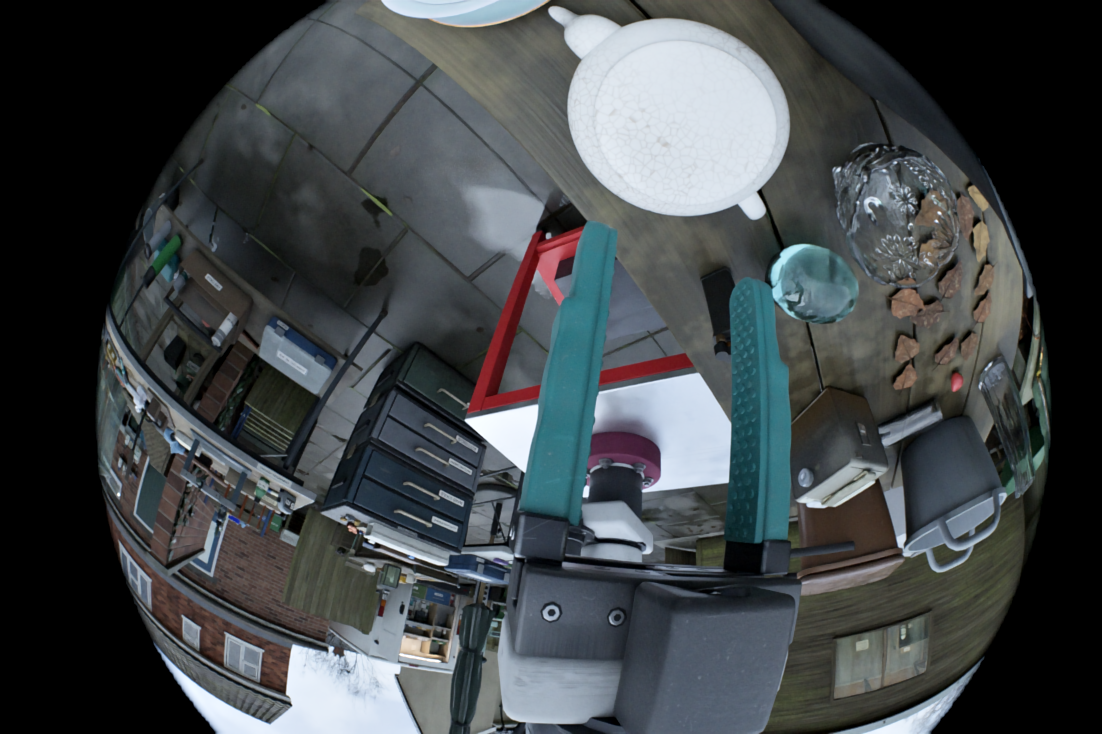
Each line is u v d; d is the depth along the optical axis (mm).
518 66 173
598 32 118
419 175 938
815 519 496
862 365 351
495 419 657
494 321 1444
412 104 736
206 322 959
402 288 1331
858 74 89
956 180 131
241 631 5590
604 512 519
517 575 80
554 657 70
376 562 3130
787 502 103
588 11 133
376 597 5317
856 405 377
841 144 173
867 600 2094
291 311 1462
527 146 226
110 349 361
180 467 1016
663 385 527
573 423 94
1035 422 846
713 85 120
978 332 250
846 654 3717
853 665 3522
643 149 157
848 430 350
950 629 1318
